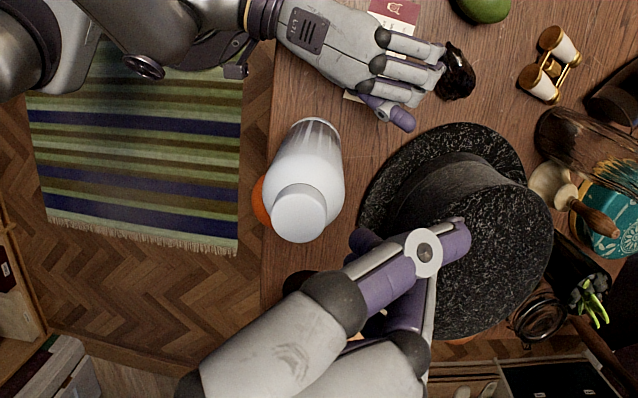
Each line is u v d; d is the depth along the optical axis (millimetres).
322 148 301
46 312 1852
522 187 306
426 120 424
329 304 100
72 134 1353
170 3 241
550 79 393
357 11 262
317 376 85
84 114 1316
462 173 373
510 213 313
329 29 269
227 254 1584
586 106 403
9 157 1408
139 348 1915
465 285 348
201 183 1438
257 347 86
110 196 1475
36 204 1514
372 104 316
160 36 248
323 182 263
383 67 272
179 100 1296
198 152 1383
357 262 116
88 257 1635
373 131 432
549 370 1750
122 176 1432
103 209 1505
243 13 283
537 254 332
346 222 484
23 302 1678
